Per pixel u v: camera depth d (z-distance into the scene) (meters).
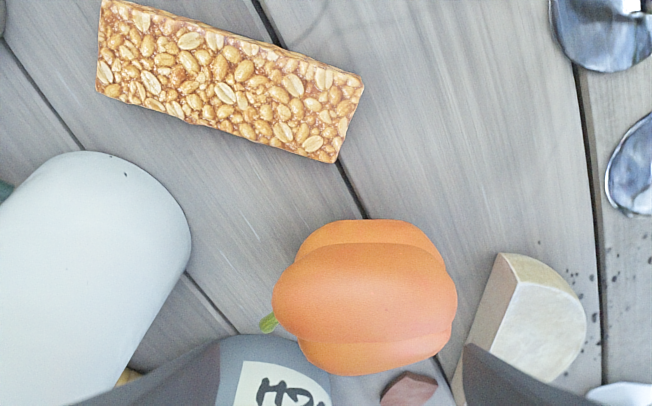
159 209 0.199
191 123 0.178
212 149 0.200
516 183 0.207
